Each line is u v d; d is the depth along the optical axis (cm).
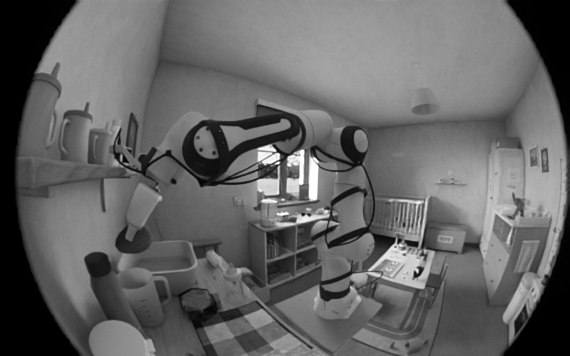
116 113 44.9
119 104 46.1
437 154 254.5
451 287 112.0
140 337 10.7
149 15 35.3
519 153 78.5
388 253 148.3
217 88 156.5
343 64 144.2
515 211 61.0
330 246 53.4
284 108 205.7
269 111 196.2
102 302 11.1
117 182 55.7
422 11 52.0
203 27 86.2
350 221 51.2
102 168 14.0
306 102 241.0
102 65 20.2
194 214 147.4
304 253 232.3
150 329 22.0
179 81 129.1
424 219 216.1
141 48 48.8
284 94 214.3
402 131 311.4
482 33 32.7
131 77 51.6
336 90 203.9
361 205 54.1
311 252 222.1
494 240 96.2
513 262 40.9
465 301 78.2
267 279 168.9
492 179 142.4
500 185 111.0
